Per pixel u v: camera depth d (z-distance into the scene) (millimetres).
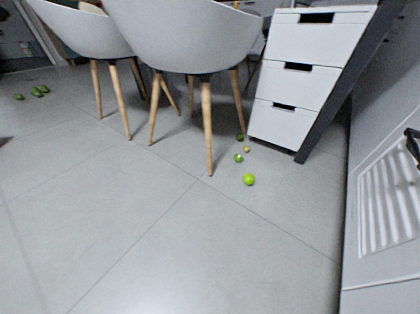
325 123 618
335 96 552
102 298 421
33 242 529
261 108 737
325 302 411
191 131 1037
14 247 518
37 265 479
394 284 247
